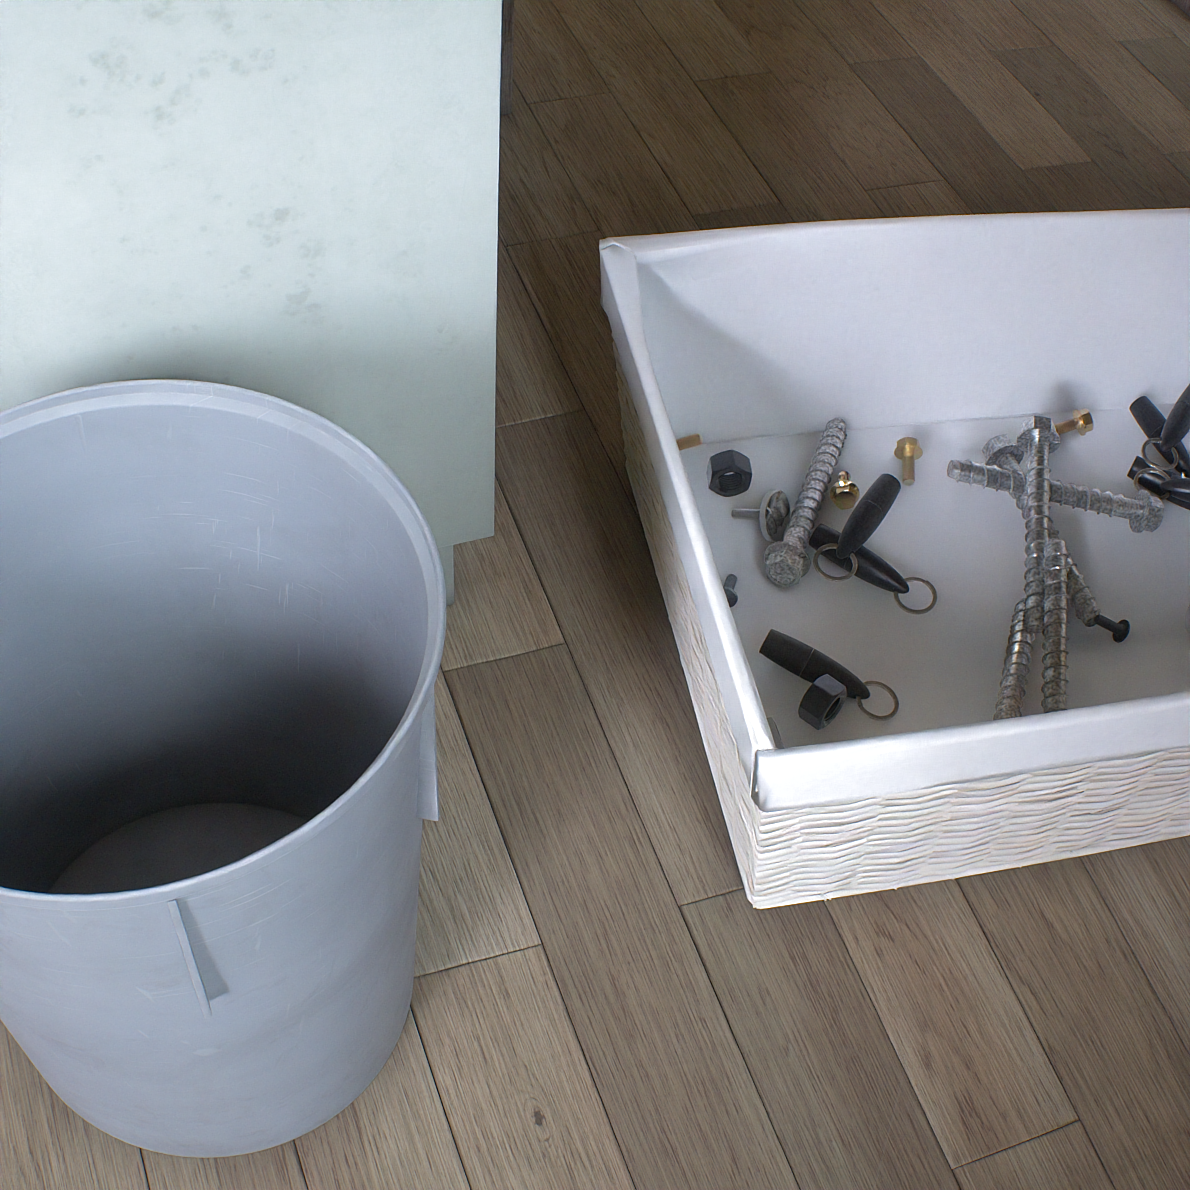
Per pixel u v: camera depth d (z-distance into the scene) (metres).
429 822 0.842
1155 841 0.851
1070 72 1.373
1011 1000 0.788
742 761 0.735
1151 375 1.049
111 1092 0.651
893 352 0.998
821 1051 0.767
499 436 1.029
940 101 1.321
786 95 1.310
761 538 0.966
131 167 0.650
